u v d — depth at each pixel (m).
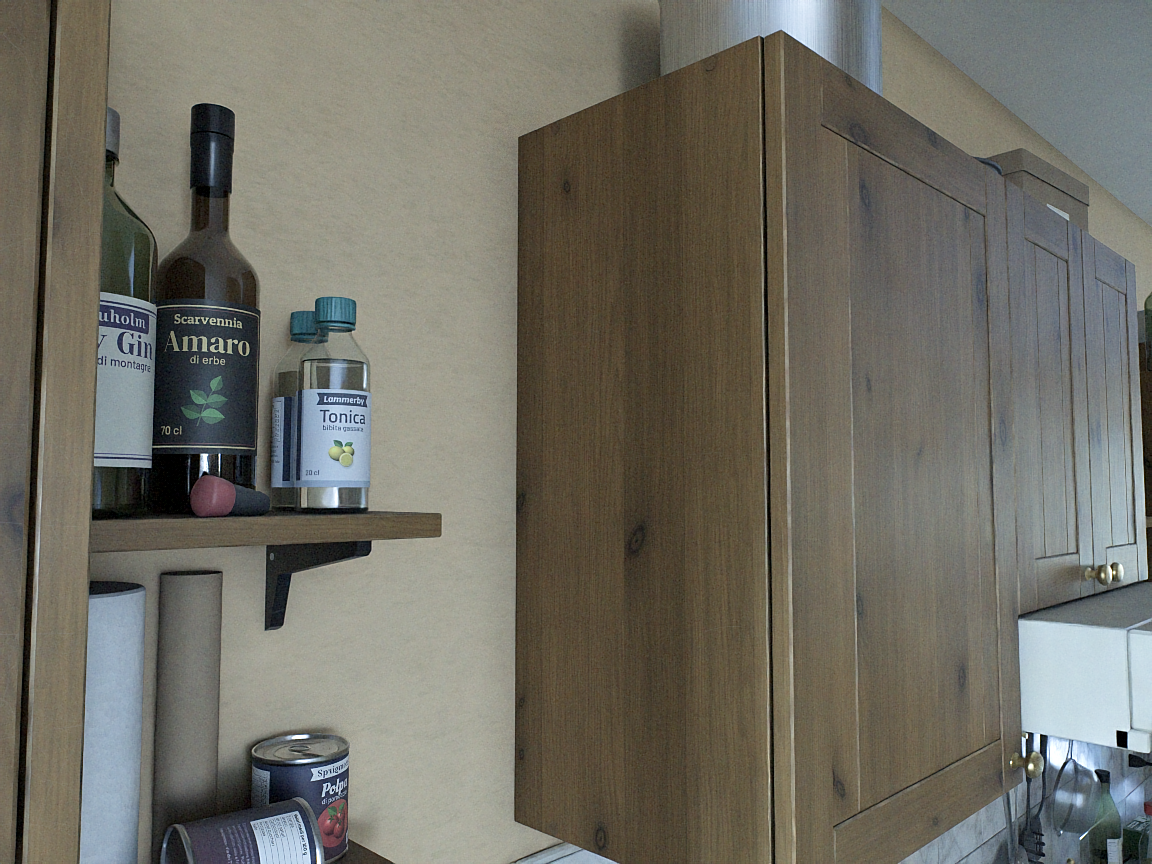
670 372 0.798
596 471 0.858
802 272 0.738
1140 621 1.031
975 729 0.950
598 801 0.835
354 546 0.646
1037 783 1.959
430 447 0.866
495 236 0.937
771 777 0.709
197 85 0.721
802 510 0.721
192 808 0.637
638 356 0.826
